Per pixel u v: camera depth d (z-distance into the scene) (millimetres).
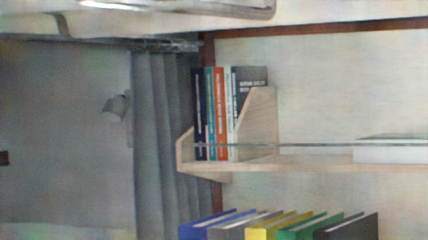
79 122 2358
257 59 2178
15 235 2083
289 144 1928
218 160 2049
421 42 2027
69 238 2057
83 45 2328
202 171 2106
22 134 2429
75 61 2342
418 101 2045
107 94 2318
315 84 2131
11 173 2456
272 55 2163
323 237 1846
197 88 2049
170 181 2031
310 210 2170
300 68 2140
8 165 2451
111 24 1683
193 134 2069
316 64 2124
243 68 2040
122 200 2336
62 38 1705
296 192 2178
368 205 2115
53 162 2402
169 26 1643
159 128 2013
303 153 2161
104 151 2340
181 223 2089
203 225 2011
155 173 1972
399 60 2050
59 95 2372
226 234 1915
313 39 2120
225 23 1602
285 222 1990
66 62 2353
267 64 2170
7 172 2461
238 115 2020
